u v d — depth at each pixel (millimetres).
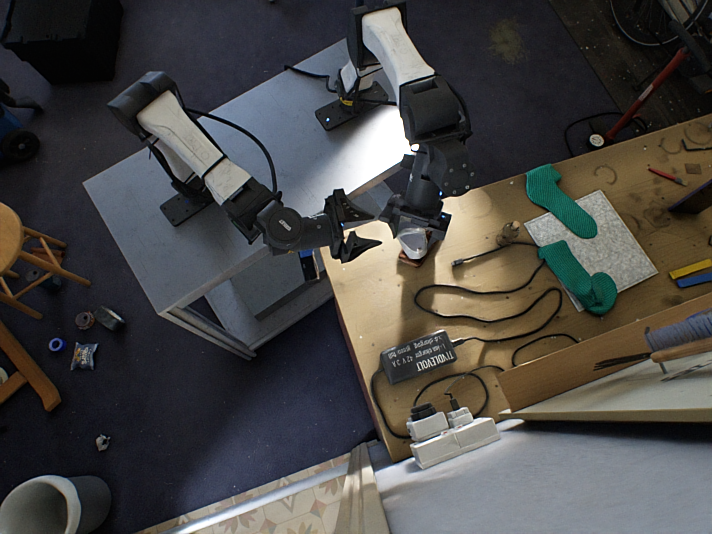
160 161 816
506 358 1016
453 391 991
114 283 1978
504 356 1017
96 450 1753
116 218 1087
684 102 2322
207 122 1180
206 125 1177
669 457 363
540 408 699
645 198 1152
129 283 1979
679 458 352
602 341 818
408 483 673
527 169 2185
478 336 1032
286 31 2458
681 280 1072
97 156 2189
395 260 1091
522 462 537
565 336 1033
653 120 2283
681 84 2360
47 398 1781
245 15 2495
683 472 321
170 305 1017
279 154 1150
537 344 1027
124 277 1987
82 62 2200
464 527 382
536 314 1050
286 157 1147
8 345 1862
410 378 991
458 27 2479
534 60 2407
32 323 1916
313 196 1111
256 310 1689
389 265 1086
